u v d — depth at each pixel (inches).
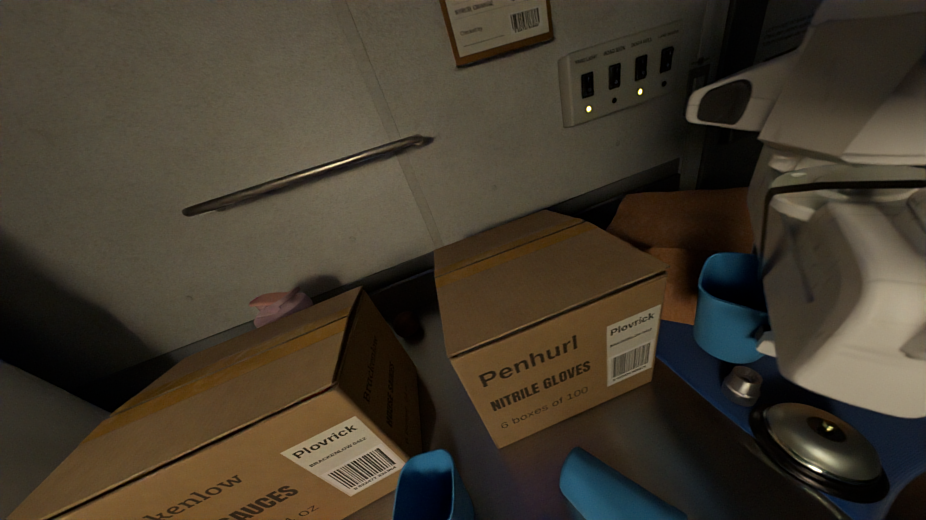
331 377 8.51
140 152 16.44
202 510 8.71
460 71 19.44
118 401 23.02
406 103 19.36
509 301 9.99
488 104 21.01
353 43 16.95
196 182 17.91
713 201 16.01
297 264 22.36
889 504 7.89
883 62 3.21
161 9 14.15
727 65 25.16
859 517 7.84
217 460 8.06
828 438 8.50
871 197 4.48
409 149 20.83
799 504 8.41
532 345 9.37
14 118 14.39
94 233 17.57
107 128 15.57
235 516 9.36
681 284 14.69
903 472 8.34
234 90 16.40
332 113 18.36
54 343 19.80
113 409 23.22
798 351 4.37
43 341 19.53
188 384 10.20
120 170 16.55
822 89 3.80
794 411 9.40
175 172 17.36
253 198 19.28
